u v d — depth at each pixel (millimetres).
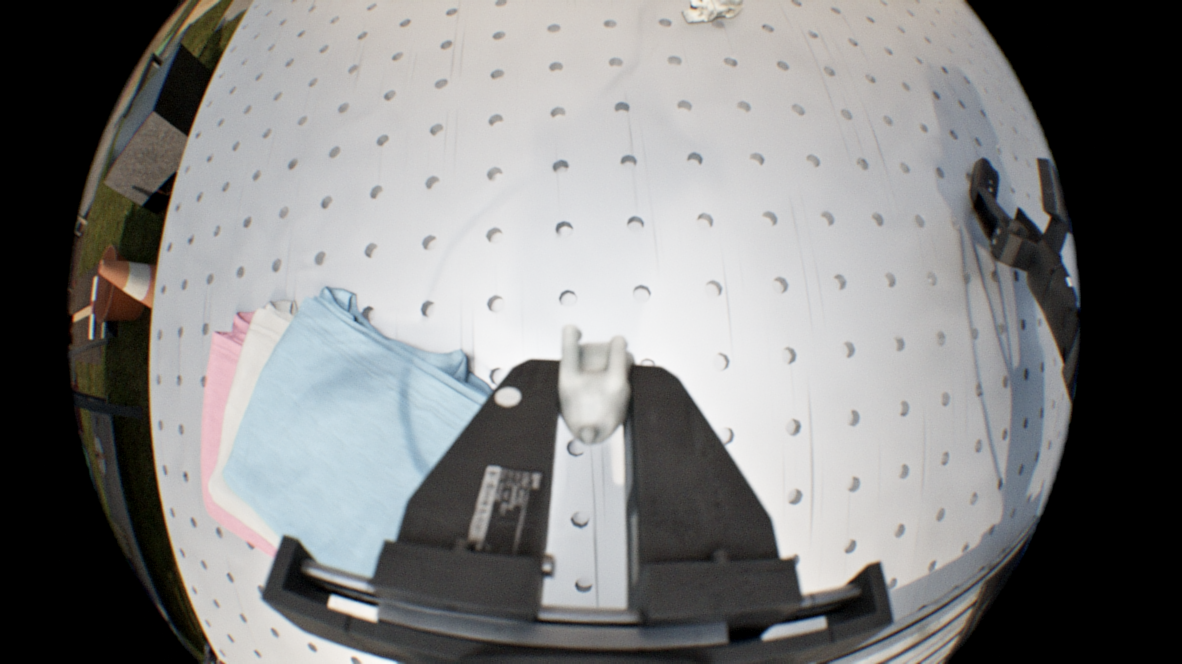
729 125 344
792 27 358
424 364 309
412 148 363
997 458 274
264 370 303
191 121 1089
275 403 300
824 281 318
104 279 1075
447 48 392
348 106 388
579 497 308
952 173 322
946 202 318
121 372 1228
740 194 333
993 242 239
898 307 309
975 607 204
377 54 388
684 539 98
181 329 366
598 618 86
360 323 338
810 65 349
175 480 334
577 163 347
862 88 342
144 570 865
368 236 353
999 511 262
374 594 86
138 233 1325
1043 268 195
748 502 106
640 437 124
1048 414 266
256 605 307
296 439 294
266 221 367
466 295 337
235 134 394
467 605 77
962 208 316
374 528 278
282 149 380
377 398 297
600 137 350
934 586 261
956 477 279
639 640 78
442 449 298
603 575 297
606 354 141
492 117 364
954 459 282
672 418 130
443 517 100
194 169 395
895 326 307
